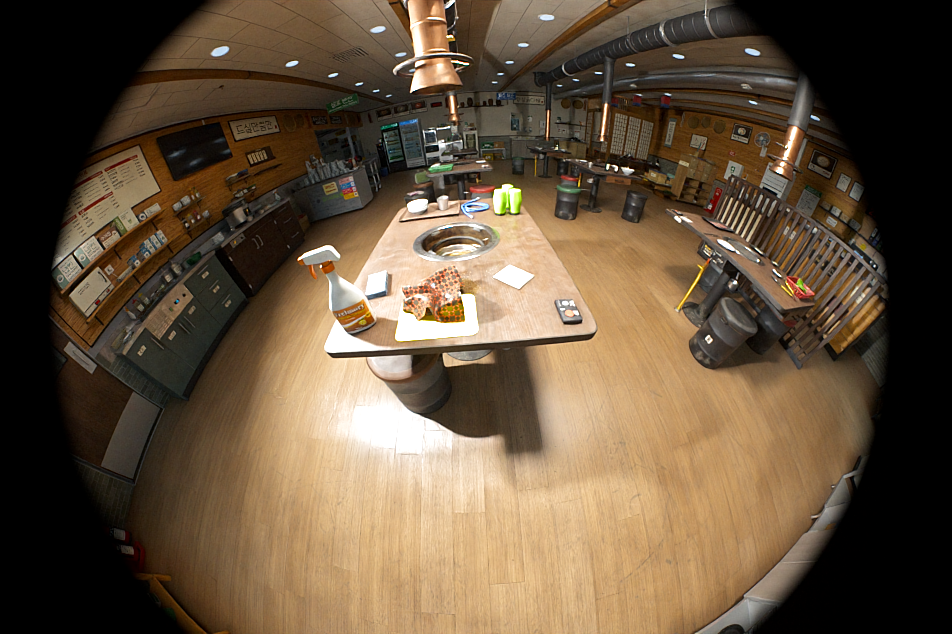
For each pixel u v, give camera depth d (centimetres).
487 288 69.6
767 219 103.1
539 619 42.9
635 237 237.8
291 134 292.0
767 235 116.0
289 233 280.9
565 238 235.5
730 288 94.9
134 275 79.6
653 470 78.7
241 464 88.7
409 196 254.3
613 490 77.5
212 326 158.2
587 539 64.9
